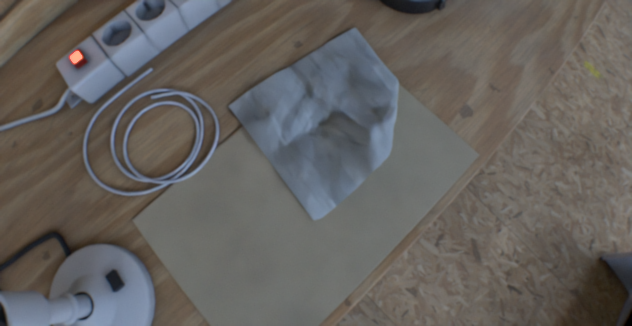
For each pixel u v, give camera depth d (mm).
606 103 1335
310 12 410
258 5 415
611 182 1215
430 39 395
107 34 364
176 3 367
